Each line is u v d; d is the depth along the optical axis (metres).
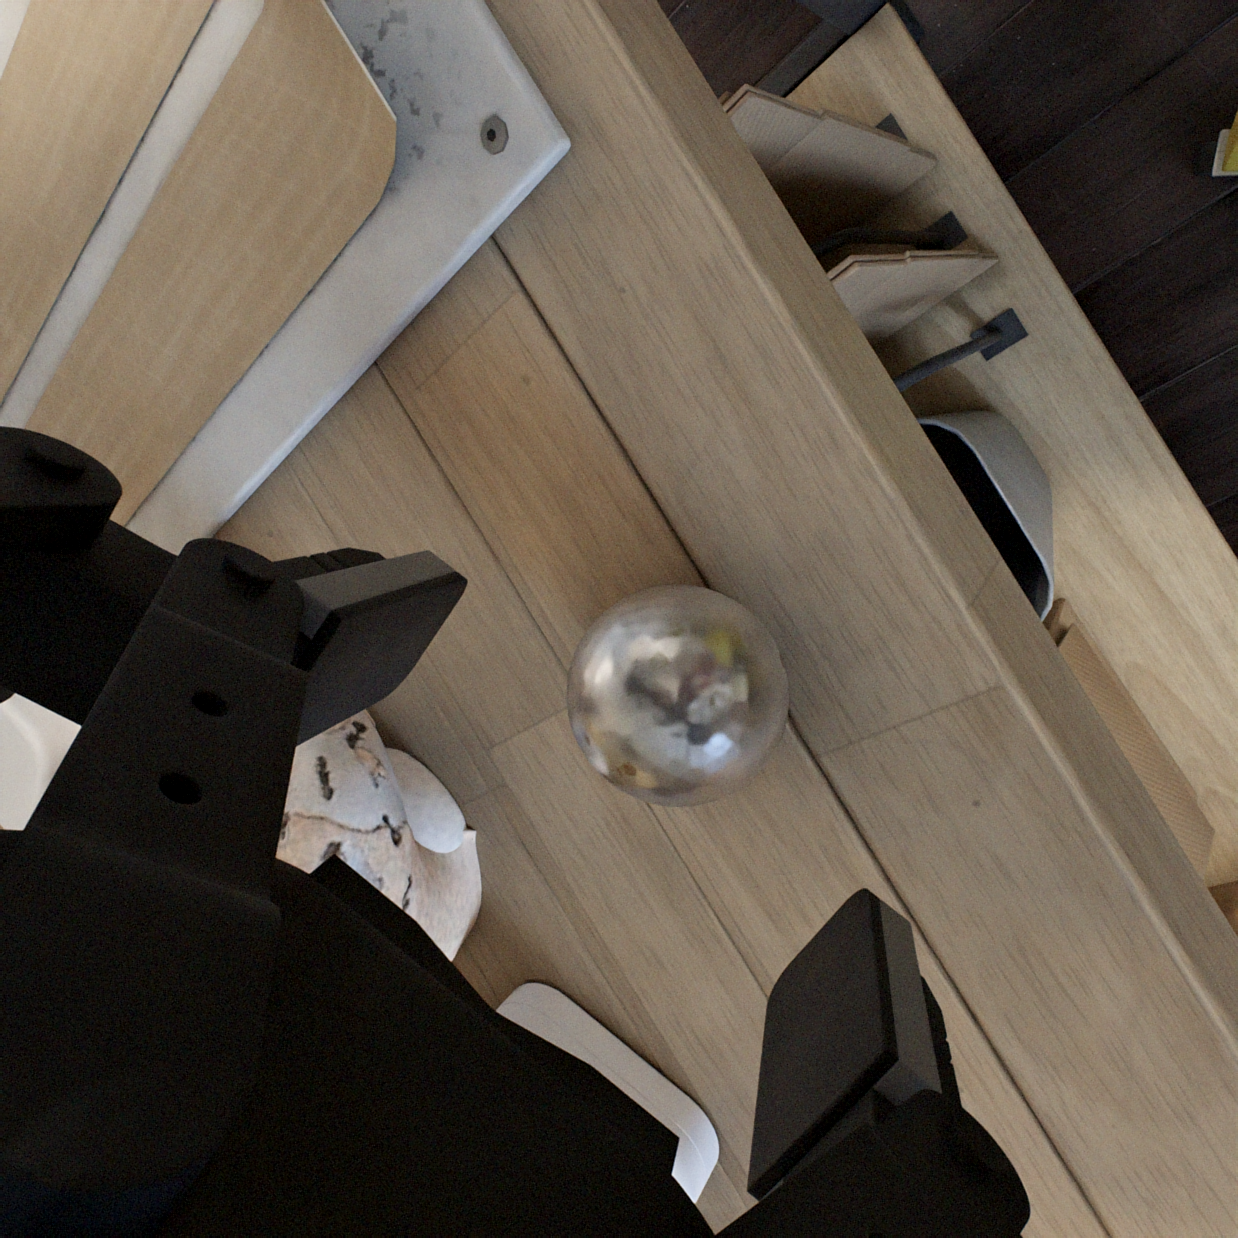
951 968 0.190
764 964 0.215
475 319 0.200
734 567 0.187
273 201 0.211
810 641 0.183
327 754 0.215
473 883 0.254
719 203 0.167
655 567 0.196
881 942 0.108
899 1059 0.088
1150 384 0.908
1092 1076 0.181
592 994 0.249
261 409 0.236
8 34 0.241
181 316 0.239
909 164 0.742
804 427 0.170
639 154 0.170
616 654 0.162
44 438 0.083
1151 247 0.874
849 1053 0.094
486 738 0.239
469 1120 0.052
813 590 0.179
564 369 0.193
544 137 0.172
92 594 0.081
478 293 0.198
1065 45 0.860
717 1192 0.248
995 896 0.180
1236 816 0.831
